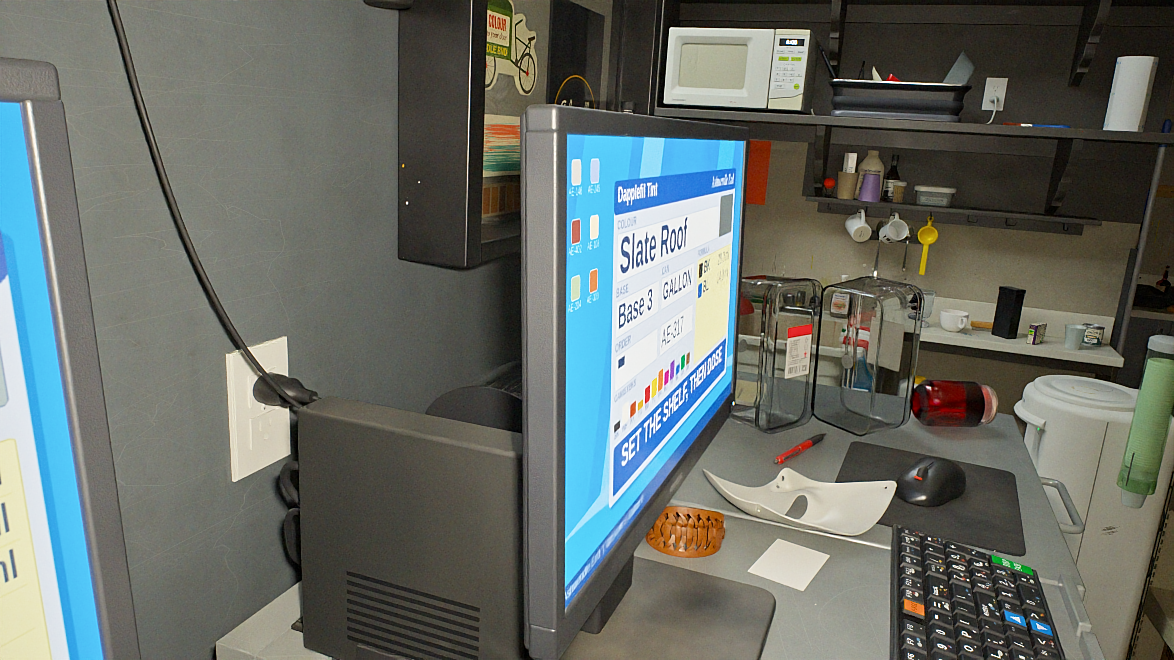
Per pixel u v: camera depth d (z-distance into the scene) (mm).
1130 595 2141
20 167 234
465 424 523
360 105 803
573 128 361
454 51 823
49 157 239
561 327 369
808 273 3393
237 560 728
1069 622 678
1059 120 2968
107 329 572
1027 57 2963
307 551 555
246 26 653
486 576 506
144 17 566
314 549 553
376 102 826
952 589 672
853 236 3179
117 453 594
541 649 403
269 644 589
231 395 689
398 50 845
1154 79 2843
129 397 597
